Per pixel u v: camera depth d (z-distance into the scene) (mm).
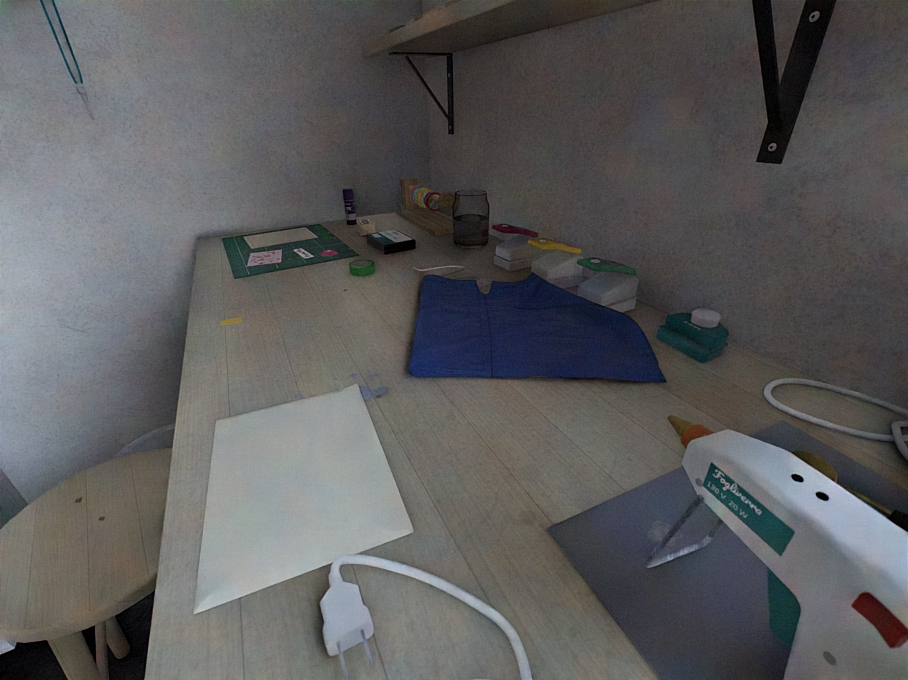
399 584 251
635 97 545
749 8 412
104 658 728
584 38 594
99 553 603
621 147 582
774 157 419
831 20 361
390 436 364
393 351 491
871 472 312
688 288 542
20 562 594
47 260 874
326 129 999
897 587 139
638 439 352
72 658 593
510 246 713
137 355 1027
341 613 224
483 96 846
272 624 234
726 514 198
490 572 256
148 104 840
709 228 499
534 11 520
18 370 933
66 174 830
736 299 490
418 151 1117
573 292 627
